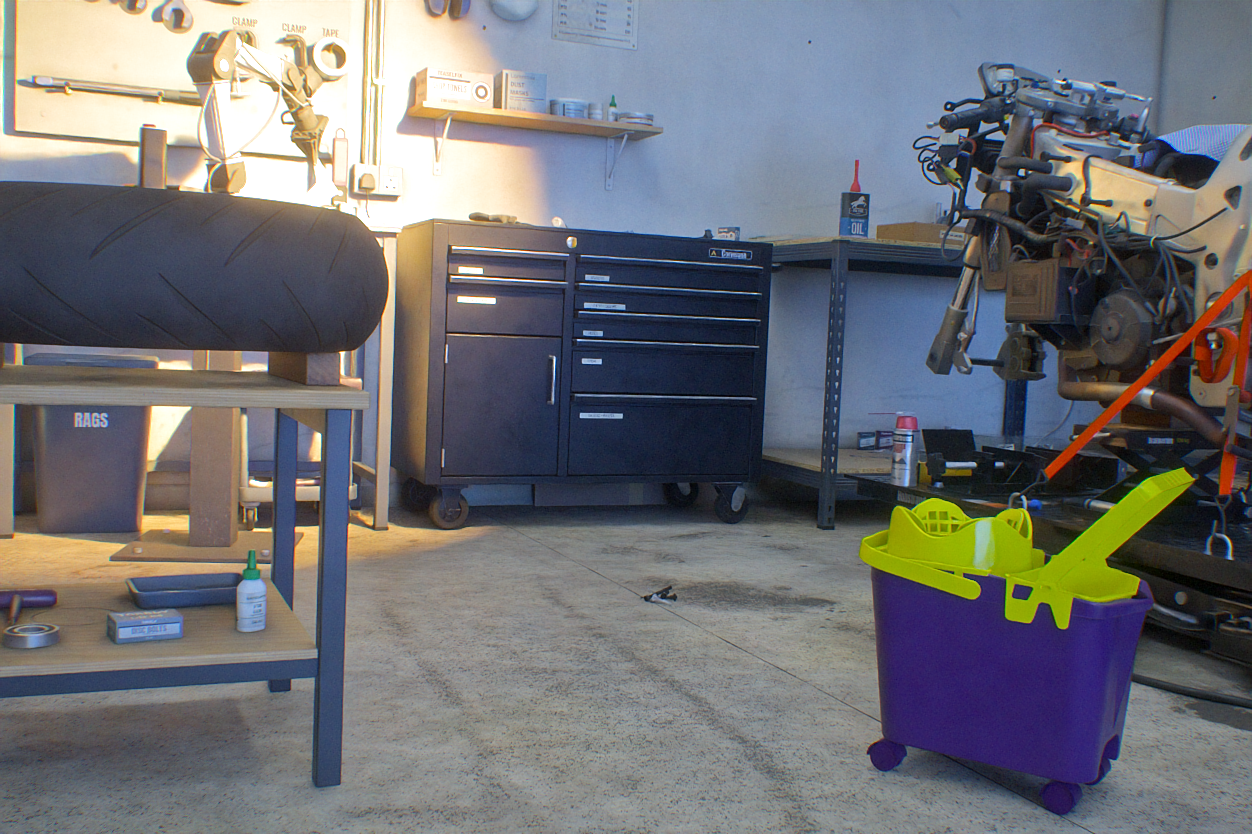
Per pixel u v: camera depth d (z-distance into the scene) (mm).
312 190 3468
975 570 1640
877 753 1759
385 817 1521
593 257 3657
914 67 4661
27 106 3515
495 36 4045
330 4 3808
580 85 4168
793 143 4491
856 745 1866
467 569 3063
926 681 1699
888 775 1743
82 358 3264
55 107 3542
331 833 1467
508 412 3627
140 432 3337
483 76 3899
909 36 4642
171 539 3223
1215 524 2307
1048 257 3132
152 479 3749
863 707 2060
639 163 4270
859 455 4407
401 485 4033
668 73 4285
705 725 1930
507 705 1987
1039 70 4880
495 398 3609
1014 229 2993
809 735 1903
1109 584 1757
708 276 3839
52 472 3276
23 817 1474
